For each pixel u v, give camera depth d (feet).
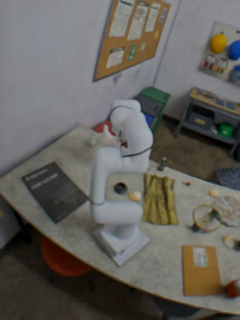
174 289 1.132
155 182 2.863
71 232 1.437
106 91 4.607
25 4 1.708
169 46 8.854
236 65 8.297
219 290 1.166
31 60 2.046
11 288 1.031
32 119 2.255
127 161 1.530
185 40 8.681
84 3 2.778
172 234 1.928
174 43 8.793
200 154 7.403
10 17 1.556
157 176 3.021
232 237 2.034
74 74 3.111
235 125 8.677
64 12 2.412
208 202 2.708
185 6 8.508
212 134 7.758
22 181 1.718
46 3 2.025
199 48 8.600
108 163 1.441
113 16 3.713
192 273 1.366
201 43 8.558
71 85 3.103
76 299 1.349
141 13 4.999
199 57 8.646
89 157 2.845
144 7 5.040
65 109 3.080
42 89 2.379
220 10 8.236
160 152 6.780
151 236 1.811
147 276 1.228
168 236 1.880
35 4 1.856
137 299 1.696
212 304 0.997
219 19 8.289
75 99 3.339
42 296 1.159
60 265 1.301
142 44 5.899
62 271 1.239
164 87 9.132
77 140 3.107
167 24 8.030
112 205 1.424
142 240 1.689
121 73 5.193
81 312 1.182
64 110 3.055
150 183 2.787
